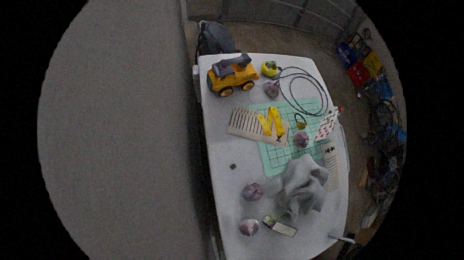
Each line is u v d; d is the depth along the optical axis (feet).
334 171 1.313
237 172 1.303
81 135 0.246
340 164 1.352
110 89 0.412
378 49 2.841
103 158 0.345
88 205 0.201
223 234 1.121
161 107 1.107
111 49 0.372
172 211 0.926
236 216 1.181
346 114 4.889
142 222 0.474
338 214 1.151
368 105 5.323
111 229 0.254
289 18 5.829
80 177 0.209
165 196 0.873
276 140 1.389
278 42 5.776
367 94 5.258
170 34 1.464
